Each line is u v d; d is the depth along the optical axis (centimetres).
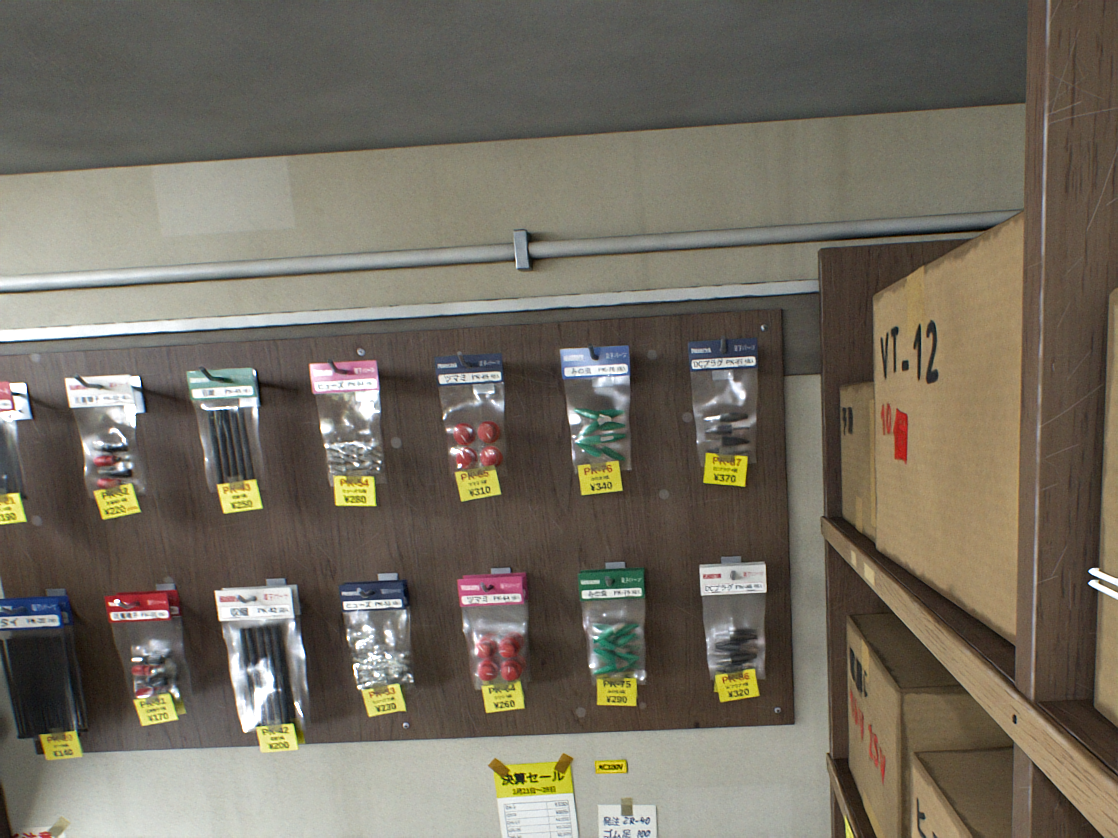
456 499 102.7
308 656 107.0
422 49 71.5
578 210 97.1
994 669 42.0
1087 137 33.2
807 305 97.8
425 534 103.6
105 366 101.2
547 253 96.4
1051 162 33.4
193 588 105.9
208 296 100.3
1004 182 95.0
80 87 75.3
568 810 110.5
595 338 98.7
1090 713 35.7
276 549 104.6
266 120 85.8
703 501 101.7
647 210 96.9
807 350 98.7
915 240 96.5
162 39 67.1
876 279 94.9
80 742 105.3
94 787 112.4
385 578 104.6
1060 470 35.5
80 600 106.7
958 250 50.6
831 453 98.6
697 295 97.4
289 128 88.4
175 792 112.2
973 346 49.0
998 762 64.2
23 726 104.0
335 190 97.6
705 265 97.7
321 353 100.1
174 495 103.8
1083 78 32.8
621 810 110.3
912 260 94.4
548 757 109.5
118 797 112.6
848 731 101.3
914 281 59.8
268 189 97.8
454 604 105.1
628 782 109.7
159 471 103.3
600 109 87.9
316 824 112.3
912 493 63.3
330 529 103.9
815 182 95.7
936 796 60.5
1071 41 32.6
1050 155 33.3
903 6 68.6
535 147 96.0
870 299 95.3
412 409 100.9
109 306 100.9
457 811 111.3
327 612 105.9
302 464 102.5
